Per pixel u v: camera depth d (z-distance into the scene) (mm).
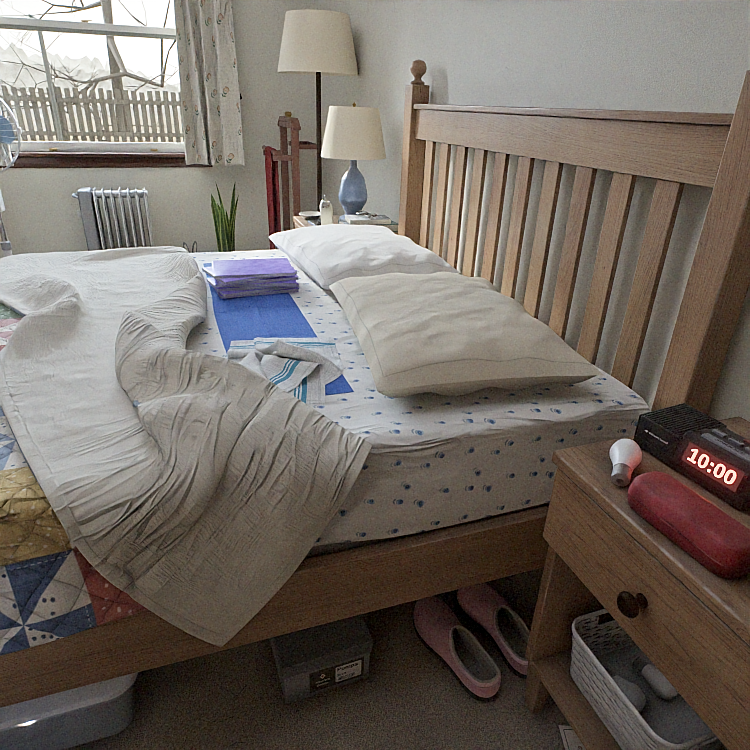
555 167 1367
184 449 838
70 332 1260
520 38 1540
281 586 922
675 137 1028
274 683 1186
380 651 1263
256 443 850
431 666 1233
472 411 1035
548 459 1069
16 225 3329
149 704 1137
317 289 1693
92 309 1413
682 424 881
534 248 1485
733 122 900
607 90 1263
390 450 938
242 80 3397
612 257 1222
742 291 977
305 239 1808
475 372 1023
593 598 1072
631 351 1200
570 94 1378
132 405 990
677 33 1079
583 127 1250
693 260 999
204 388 951
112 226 3499
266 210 3763
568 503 884
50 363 1134
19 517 758
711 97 1027
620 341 1228
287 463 856
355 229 1888
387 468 948
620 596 749
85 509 755
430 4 2009
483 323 1119
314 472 863
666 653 724
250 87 3427
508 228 1702
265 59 3390
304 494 866
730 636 629
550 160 1372
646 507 742
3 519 752
